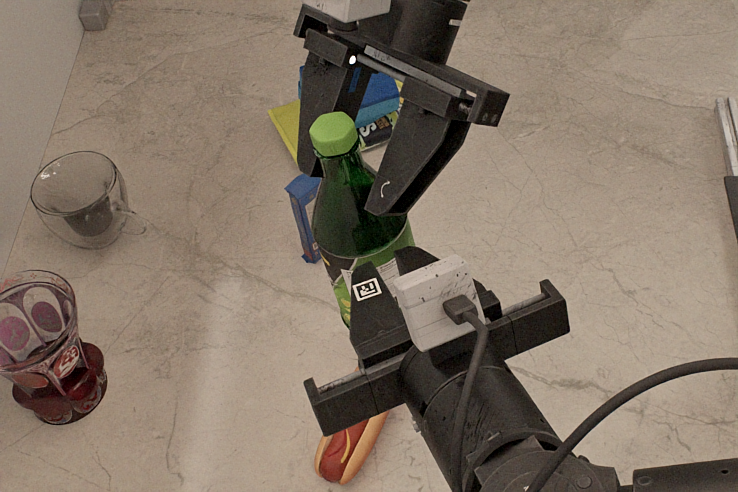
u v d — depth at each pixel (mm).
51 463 989
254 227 1139
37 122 1244
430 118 592
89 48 1373
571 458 456
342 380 563
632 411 941
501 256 1069
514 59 1251
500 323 562
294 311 1060
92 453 989
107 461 981
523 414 494
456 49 1277
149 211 1175
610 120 1167
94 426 1007
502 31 1285
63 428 1011
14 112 1189
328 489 932
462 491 461
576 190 1110
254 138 1227
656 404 942
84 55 1365
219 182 1189
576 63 1232
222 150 1221
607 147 1143
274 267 1100
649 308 1006
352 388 549
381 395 559
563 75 1222
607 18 1273
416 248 630
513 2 1317
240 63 1315
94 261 1139
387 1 561
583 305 1018
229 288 1090
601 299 1020
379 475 934
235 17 1374
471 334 515
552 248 1066
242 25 1362
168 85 1307
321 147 602
